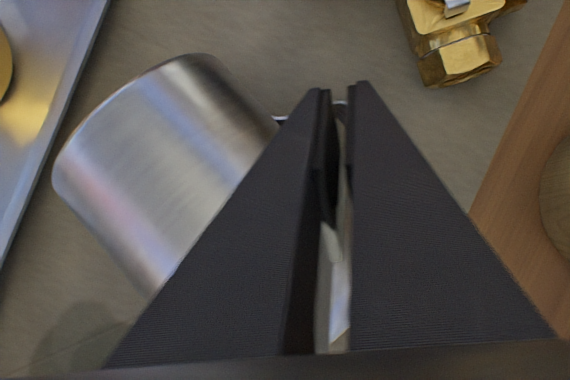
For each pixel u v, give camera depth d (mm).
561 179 246
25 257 312
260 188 105
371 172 102
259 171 110
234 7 300
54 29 312
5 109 315
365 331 72
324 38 294
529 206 280
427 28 250
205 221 214
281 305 79
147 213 219
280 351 73
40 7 313
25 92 313
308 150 113
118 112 222
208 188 216
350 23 293
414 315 72
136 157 220
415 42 268
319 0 295
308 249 99
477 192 283
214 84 236
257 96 298
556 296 278
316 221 110
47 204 312
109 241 233
